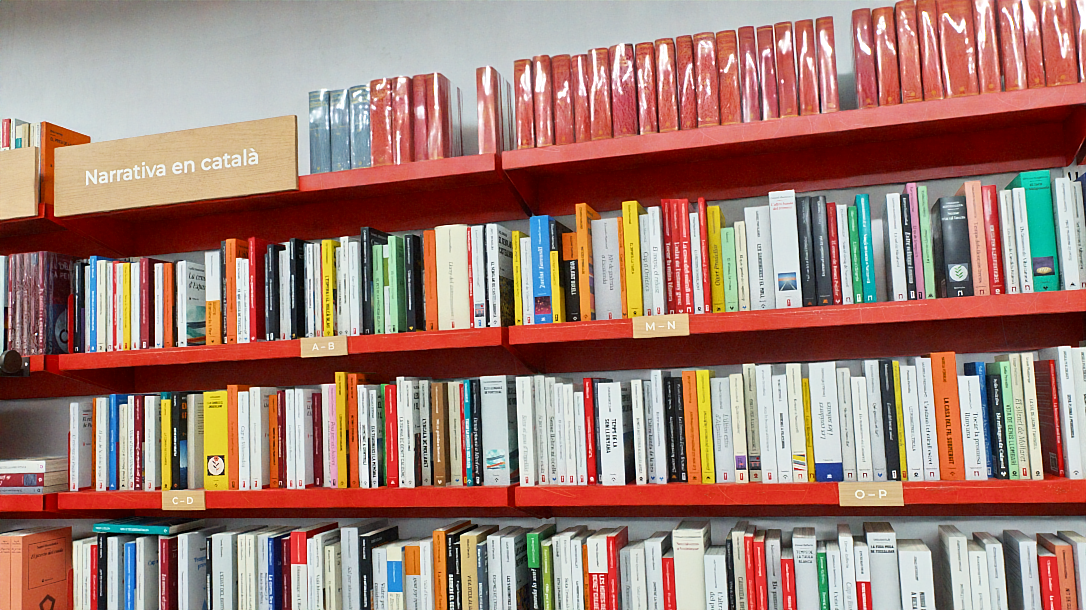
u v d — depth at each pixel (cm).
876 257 178.1
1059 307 146.1
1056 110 162.0
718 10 190.4
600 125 171.4
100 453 198.1
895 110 155.3
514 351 179.2
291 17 219.3
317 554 181.5
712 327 161.2
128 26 232.6
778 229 162.0
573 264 174.8
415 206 204.8
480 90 179.1
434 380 184.6
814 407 157.6
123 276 199.2
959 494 148.2
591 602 165.9
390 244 182.3
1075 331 166.2
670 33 192.9
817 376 157.9
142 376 221.9
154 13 230.7
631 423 175.0
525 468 170.8
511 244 184.3
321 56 216.2
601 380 171.7
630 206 169.0
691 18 191.9
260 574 186.0
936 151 175.1
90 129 233.6
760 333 181.7
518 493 168.9
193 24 227.1
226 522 214.1
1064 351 146.9
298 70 217.7
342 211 209.9
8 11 244.1
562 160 171.3
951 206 155.7
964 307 150.0
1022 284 149.9
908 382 153.5
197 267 199.6
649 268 168.5
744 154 183.8
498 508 194.2
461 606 173.5
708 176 186.9
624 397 169.9
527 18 202.3
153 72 229.4
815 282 162.2
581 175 194.5
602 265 173.4
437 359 200.6
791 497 155.4
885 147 177.7
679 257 168.0
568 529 179.2
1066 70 150.4
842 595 153.7
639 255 168.1
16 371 192.9
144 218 221.0
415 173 179.6
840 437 158.1
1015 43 152.3
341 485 181.4
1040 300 147.0
